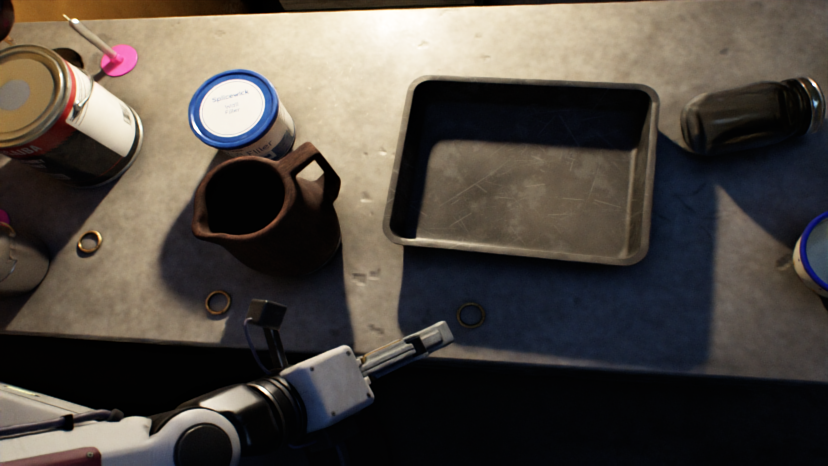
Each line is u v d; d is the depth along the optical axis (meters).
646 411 1.536
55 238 0.929
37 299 0.907
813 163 0.783
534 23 0.896
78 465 0.410
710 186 0.796
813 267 0.743
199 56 0.974
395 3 1.721
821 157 0.783
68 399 1.279
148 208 0.918
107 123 0.875
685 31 0.856
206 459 0.462
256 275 0.863
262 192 0.818
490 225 0.824
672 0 0.873
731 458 1.480
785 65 0.821
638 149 0.813
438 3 1.707
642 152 0.792
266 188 0.812
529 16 0.900
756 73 0.825
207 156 0.925
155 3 1.508
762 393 1.506
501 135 0.855
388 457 1.560
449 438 1.593
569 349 0.771
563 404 1.571
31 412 0.837
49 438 0.418
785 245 0.763
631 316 0.770
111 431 0.443
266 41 0.961
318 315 0.834
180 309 0.868
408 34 0.925
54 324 0.892
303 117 0.916
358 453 1.573
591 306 0.780
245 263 0.766
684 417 1.519
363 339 0.816
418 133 0.866
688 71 0.841
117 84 0.985
